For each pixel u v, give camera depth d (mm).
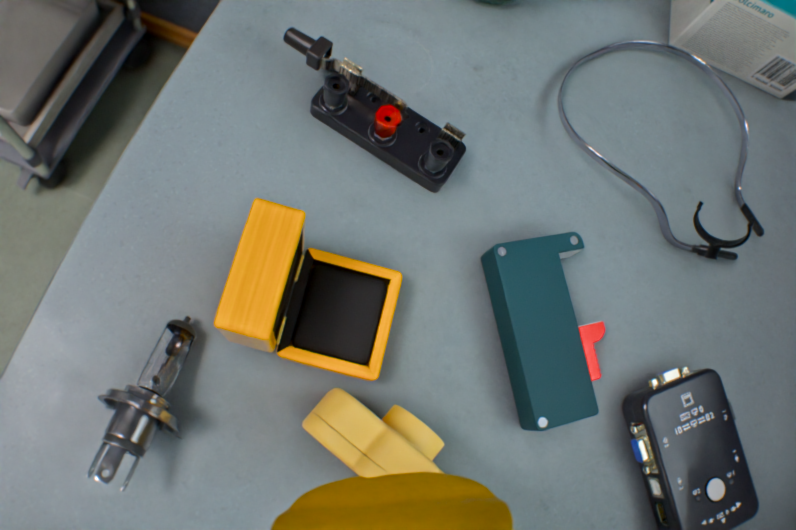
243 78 338
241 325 231
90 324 284
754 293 376
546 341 309
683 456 305
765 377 360
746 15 368
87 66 1041
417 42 370
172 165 315
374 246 327
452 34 378
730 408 321
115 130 1180
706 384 320
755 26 374
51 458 262
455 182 348
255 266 239
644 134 390
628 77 401
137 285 294
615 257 358
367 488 225
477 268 337
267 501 280
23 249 1075
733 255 353
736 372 356
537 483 310
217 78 335
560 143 372
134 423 246
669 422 309
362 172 338
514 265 317
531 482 310
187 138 321
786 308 379
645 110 396
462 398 315
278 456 287
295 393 297
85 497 261
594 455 321
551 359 307
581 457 319
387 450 239
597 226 361
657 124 395
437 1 383
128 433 243
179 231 306
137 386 254
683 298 362
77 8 1058
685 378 320
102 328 284
